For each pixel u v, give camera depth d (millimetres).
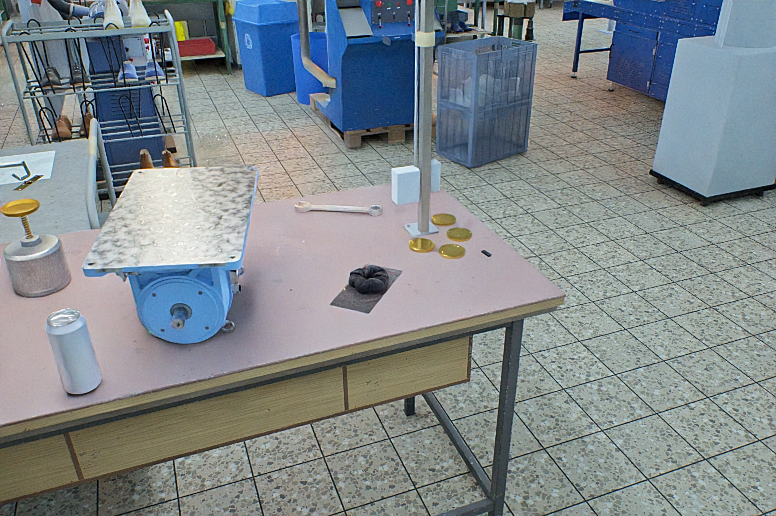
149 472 2272
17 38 3219
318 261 1666
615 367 2755
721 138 3899
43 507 2145
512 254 1690
